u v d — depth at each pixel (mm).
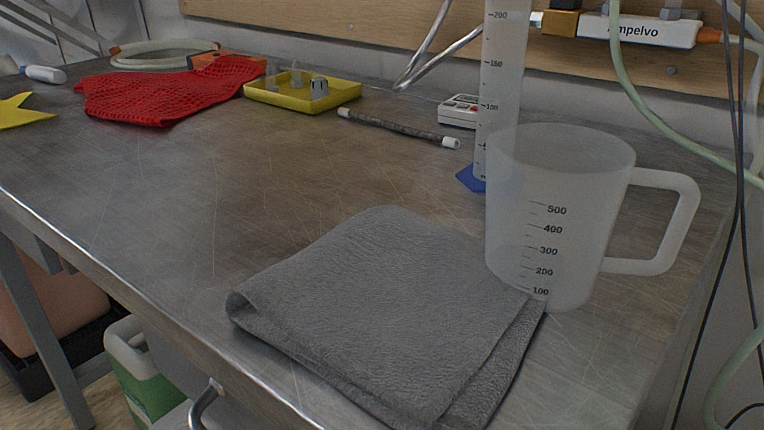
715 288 571
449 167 601
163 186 574
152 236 483
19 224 739
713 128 643
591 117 735
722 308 727
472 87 838
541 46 721
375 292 388
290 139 688
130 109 775
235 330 371
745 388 753
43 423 1353
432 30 786
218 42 1167
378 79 930
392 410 303
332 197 543
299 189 561
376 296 384
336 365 319
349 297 381
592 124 713
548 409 306
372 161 621
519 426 297
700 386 797
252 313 371
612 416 301
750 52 574
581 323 370
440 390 301
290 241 471
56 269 747
